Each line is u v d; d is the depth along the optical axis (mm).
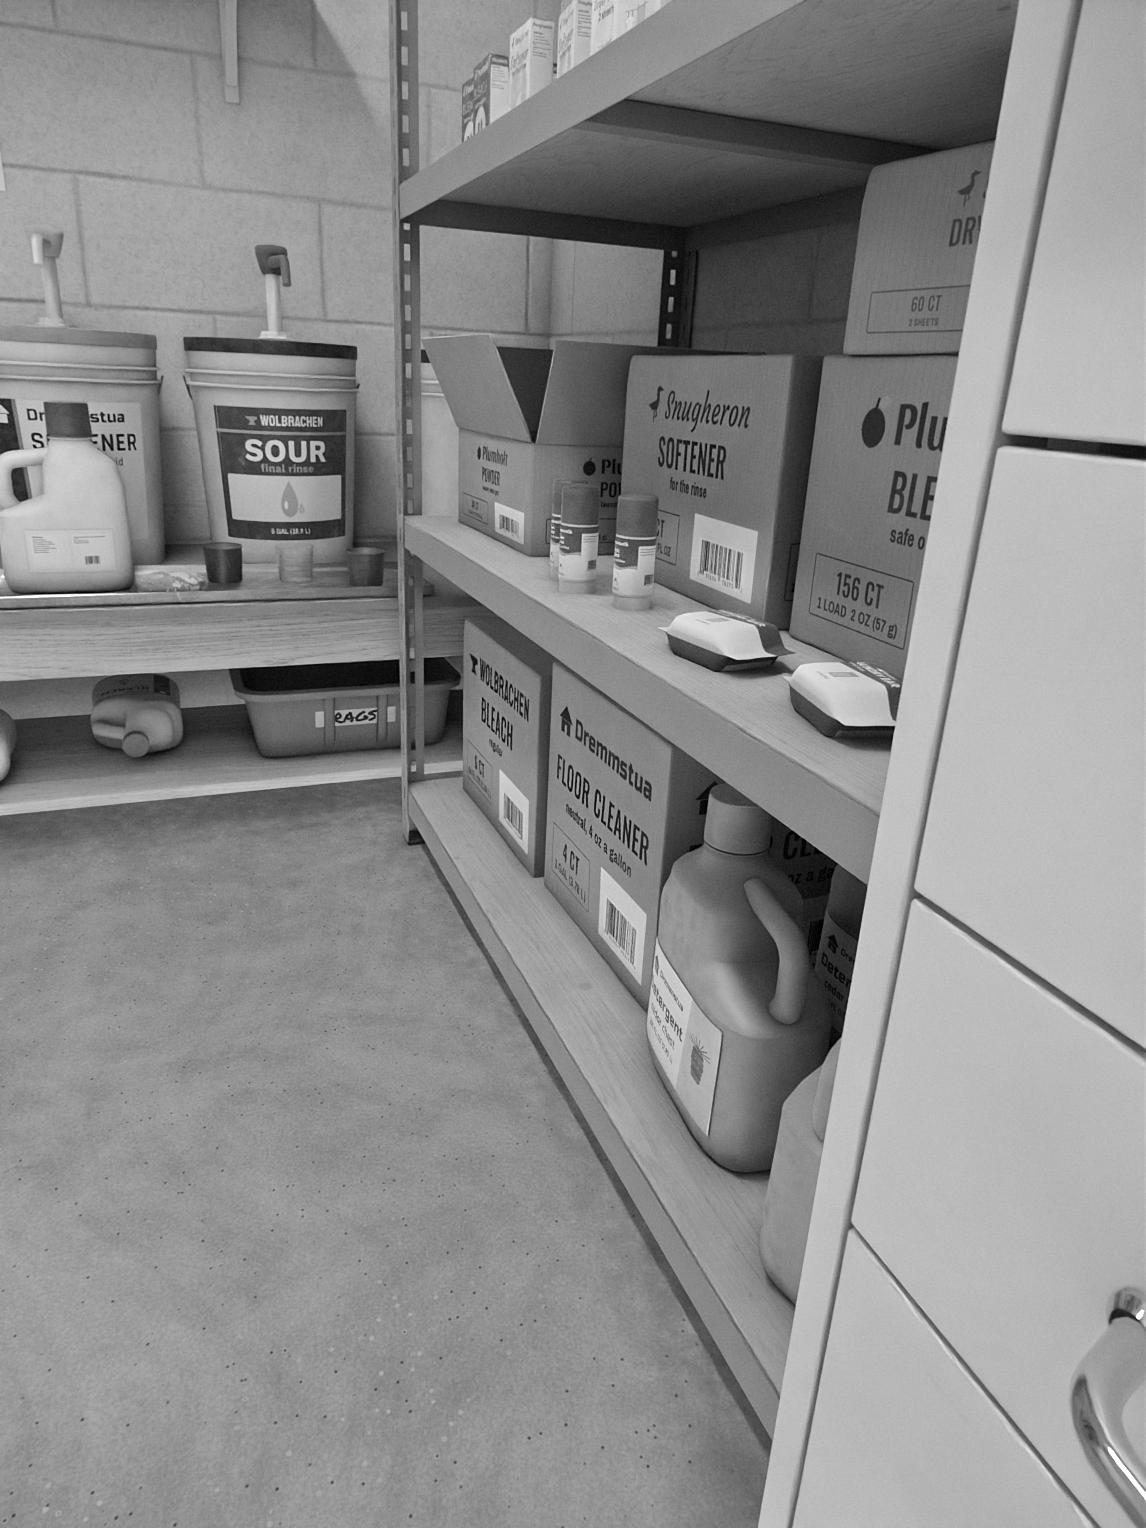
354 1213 932
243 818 1729
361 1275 869
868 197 721
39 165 1664
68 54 1627
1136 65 232
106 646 1468
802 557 848
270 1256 883
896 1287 360
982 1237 316
